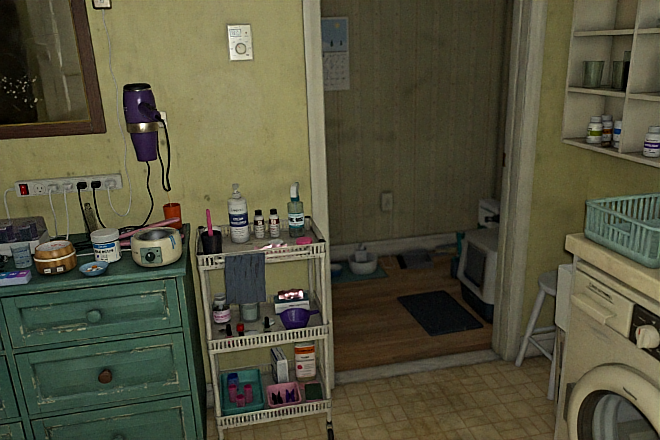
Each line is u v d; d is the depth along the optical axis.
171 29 1.844
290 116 2.013
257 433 2.136
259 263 1.755
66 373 1.658
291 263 2.188
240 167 2.031
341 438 2.092
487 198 3.802
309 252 1.883
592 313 1.391
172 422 1.787
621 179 2.169
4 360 1.606
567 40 2.151
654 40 1.807
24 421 1.678
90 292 1.599
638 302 1.281
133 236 1.645
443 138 3.685
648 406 1.224
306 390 2.111
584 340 1.496
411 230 3.840
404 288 3.337
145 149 1.787
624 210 1.471
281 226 2.133
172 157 1.969
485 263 2.819
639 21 1.776
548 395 2.270
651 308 1.243
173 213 1.921
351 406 2.273
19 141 1.849
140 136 1.767
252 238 2.041
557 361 2.091
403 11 3.380
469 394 2.322
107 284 1.605
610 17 2.104
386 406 2.265
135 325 1.658
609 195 2.245
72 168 1.910
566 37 2.146
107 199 1.965
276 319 2.082
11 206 1.905
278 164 2.057
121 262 1.679
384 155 3.633
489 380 2.412
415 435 2.093
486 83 3.632
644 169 2.047
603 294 1.395
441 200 3.819
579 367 1.530
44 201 1.923
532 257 2.420
